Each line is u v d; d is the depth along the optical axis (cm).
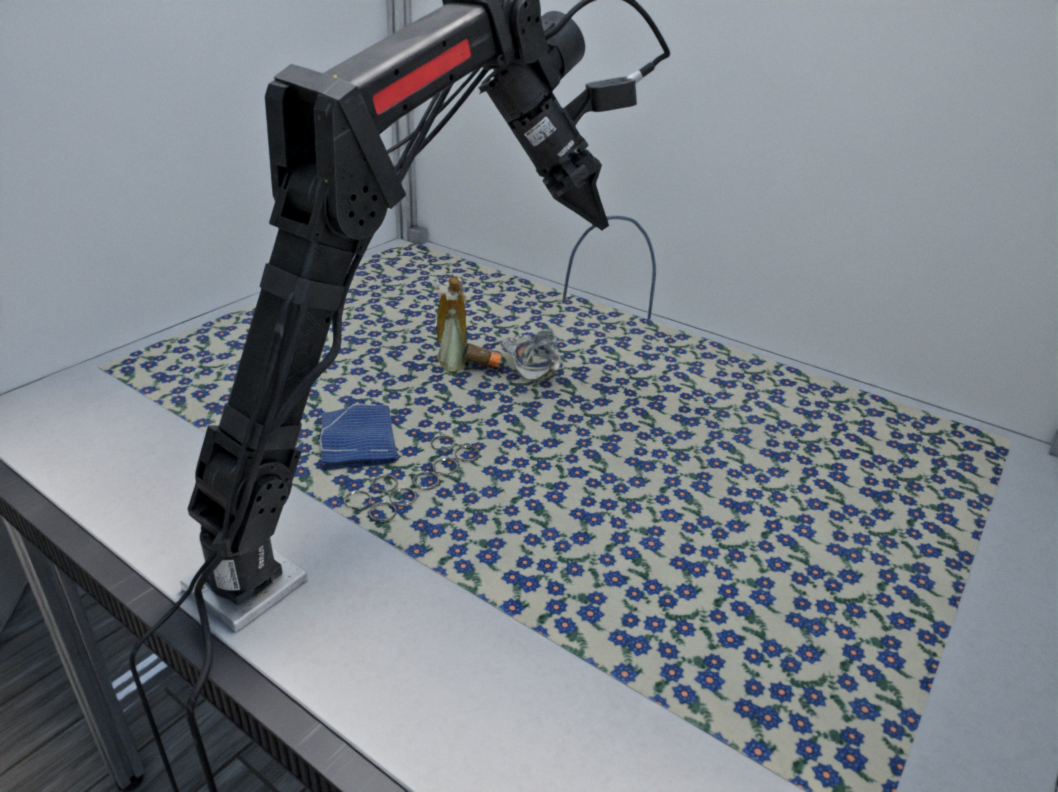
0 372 100.5
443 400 103.5
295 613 71.9
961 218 95.1
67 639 116.2
